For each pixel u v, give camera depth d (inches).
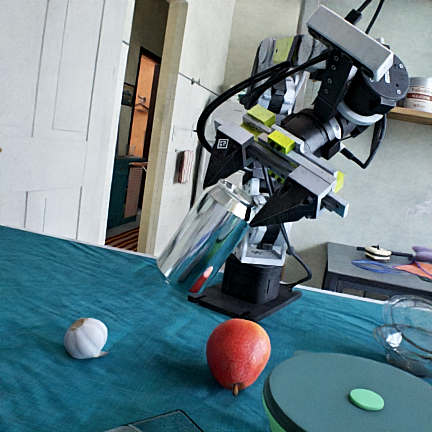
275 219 18.77
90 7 69.18
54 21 61.94
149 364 20.59
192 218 19.26
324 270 74.77
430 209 69.41
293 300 32.42
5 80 56.06
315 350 24.80
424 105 60.30
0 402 15.75
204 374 20.47
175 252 19.41
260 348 19.16
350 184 71.97
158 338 23.44
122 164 196.11
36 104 62.41
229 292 30.69
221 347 19.05
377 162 70.51
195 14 136.20
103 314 25.30
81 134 74.81
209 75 164.22
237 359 18.68
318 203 18.44
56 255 34.74
